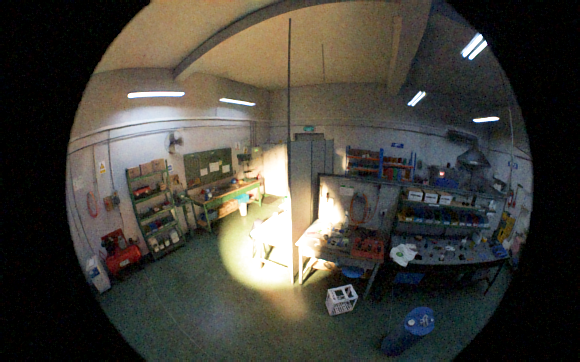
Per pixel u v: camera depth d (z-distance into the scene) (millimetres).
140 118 1808
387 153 4338
